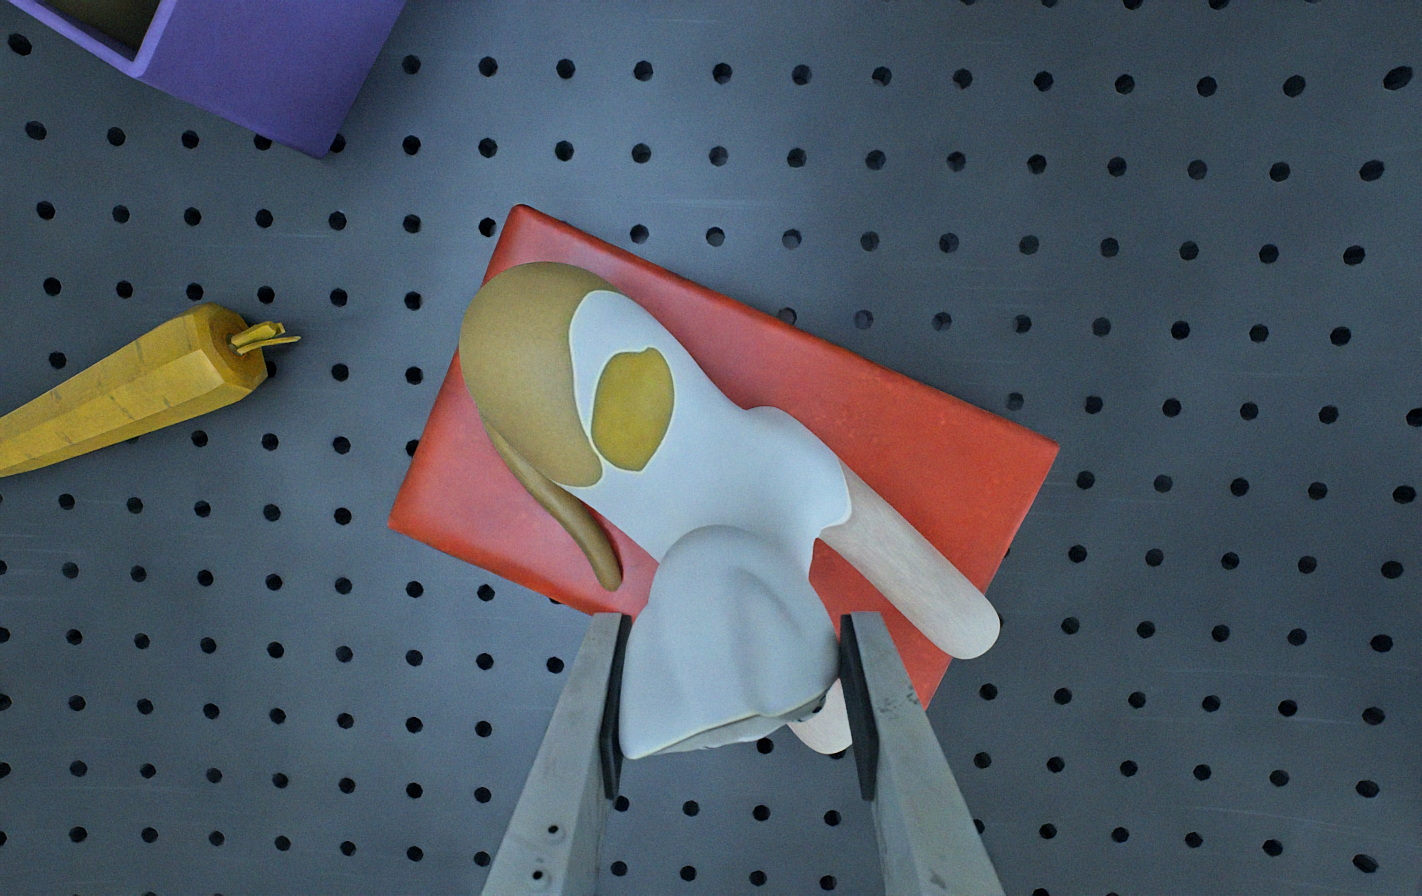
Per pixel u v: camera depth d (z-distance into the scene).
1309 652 0.272
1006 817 0.284
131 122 0.270
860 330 0.266
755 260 0.265
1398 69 0.251
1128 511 0.269
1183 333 0.264
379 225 0.270
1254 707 0.275
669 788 0.289
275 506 0.292
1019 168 0.258
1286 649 0.272
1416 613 0.269
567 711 0.134
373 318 0.274
